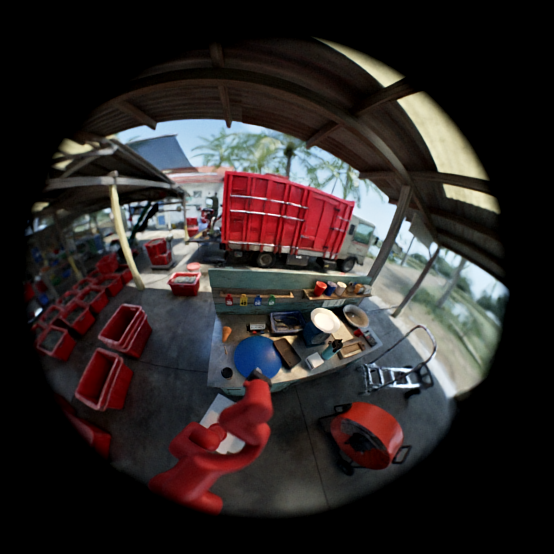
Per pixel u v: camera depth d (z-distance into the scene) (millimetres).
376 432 288
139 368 889
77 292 952
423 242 1092
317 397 1030
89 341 731
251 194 2269
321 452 483
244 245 3034
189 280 2180
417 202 680
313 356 720
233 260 3735
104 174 687
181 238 5076
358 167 1046
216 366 640
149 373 901
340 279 1000
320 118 505
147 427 421
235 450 505
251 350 726
